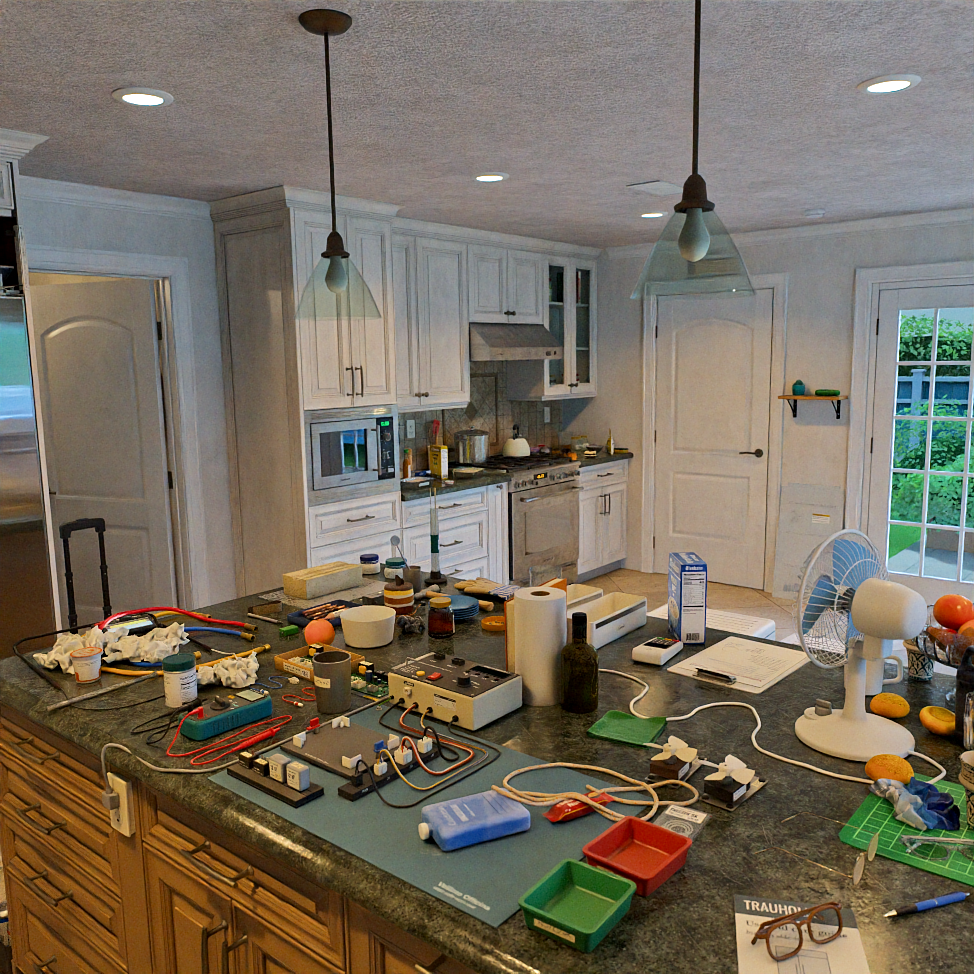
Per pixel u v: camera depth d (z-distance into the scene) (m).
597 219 5.126
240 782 1.524
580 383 6.526
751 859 1.271
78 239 3.929
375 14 2.019
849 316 5.471
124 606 4.703
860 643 1.613
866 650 1.599
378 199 4.361
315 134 3.084
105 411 4.546
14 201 3.053
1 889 2.761
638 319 6.420
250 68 2.376
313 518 4.303
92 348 4.516
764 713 1.783
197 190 4.052
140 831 1.708
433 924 1.157
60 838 1.967
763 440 5.927
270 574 4.508
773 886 1.206
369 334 4.483
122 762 1.658
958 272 5.039
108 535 4.664
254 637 2.305
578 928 1.069
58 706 1.866
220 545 4.633
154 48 2.213
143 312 4.365
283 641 2.294
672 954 1.073
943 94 2.732
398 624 2.364
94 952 1.937
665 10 2.025
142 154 3.335
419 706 1.798
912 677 1.949
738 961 1.050
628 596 2.411
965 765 1.315
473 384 6.092
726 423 6.084
